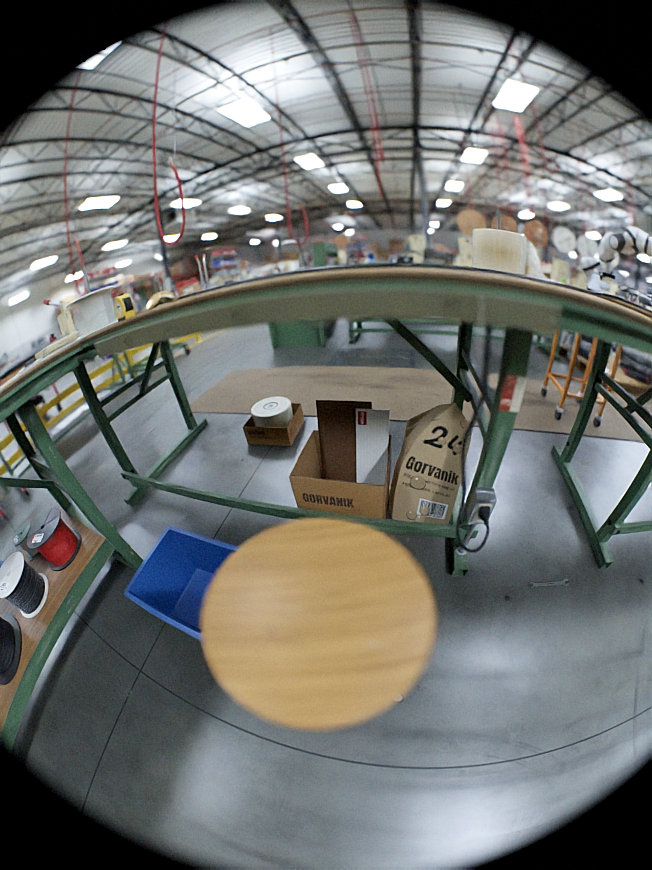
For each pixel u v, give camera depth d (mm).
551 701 352
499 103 1626
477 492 661
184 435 1613
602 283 637
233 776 297
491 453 605
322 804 239
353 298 347
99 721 319
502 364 506
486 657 547
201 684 540
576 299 260
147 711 419
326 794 268
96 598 734
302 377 2262
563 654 459
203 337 4547
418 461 842
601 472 1015
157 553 733
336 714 197
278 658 258
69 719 262
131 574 856
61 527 609
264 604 320
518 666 489
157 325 440
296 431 1568
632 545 642
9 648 234
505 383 498
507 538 872
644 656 275
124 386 1110
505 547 843
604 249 741
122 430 1908
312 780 308
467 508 743
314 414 1739
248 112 2537
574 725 245
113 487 1317
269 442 1507
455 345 2734
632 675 254
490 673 502
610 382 699
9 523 1008
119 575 844
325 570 360
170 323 432
